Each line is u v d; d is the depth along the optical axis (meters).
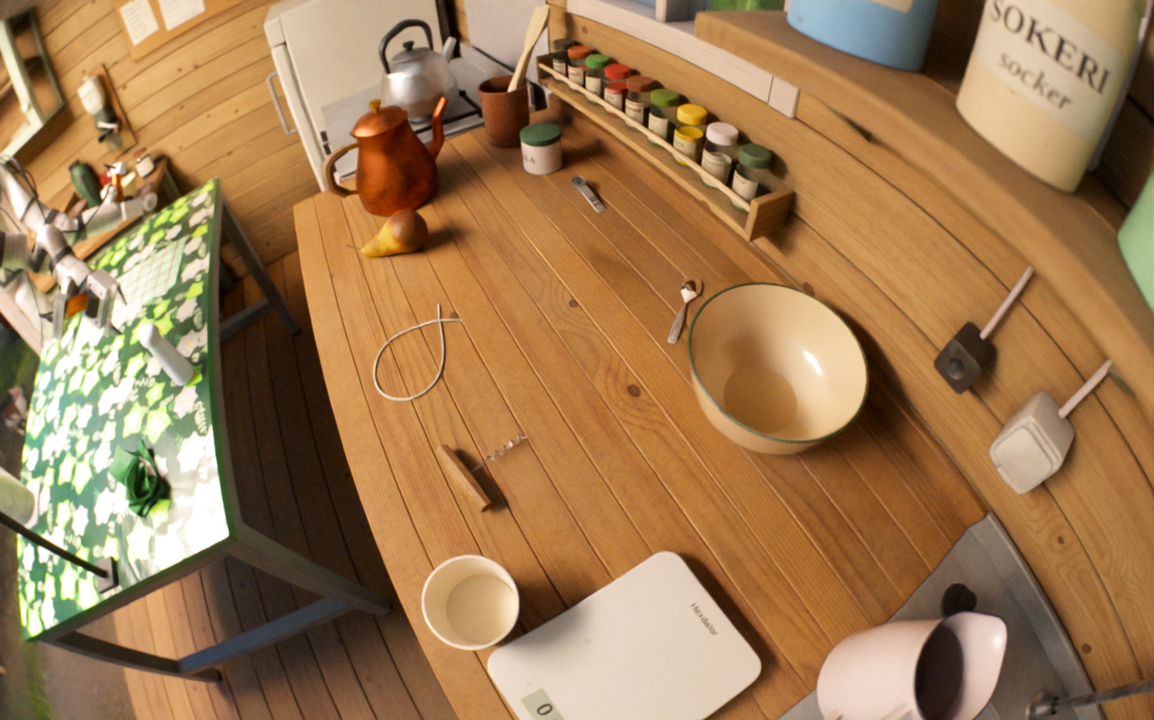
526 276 0.711
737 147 0.610
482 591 0.454
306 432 1.559
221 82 1.350
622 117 0.697
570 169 0.871
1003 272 0.333
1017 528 0.385
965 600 0.379
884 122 0.203
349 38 1.128
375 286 0.715
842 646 0.380
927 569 0.434
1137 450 0.214
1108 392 0.244
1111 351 0.122
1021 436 0.315
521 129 0.899
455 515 0.509
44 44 0.633
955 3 0.239
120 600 0.521
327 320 0.679
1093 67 0.101
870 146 0.420
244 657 1.079
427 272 0.726
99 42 0.841
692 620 0.421
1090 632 0.263
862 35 0.227
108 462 0.636
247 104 1.493
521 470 0.539
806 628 0.418
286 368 1.724
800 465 0.527
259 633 0.953
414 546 0.488
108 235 1.123
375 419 0.580
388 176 0.752
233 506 0.657
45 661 0.815
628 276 0.705
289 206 1.958
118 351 0.804
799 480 0.516
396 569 0.472
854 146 0.439
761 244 0.664
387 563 0.476
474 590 0.455
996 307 0.354
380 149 0.722
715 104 0.602
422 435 0.567
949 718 0.232
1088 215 0.156
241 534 0.637
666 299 0.677
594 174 0.859
